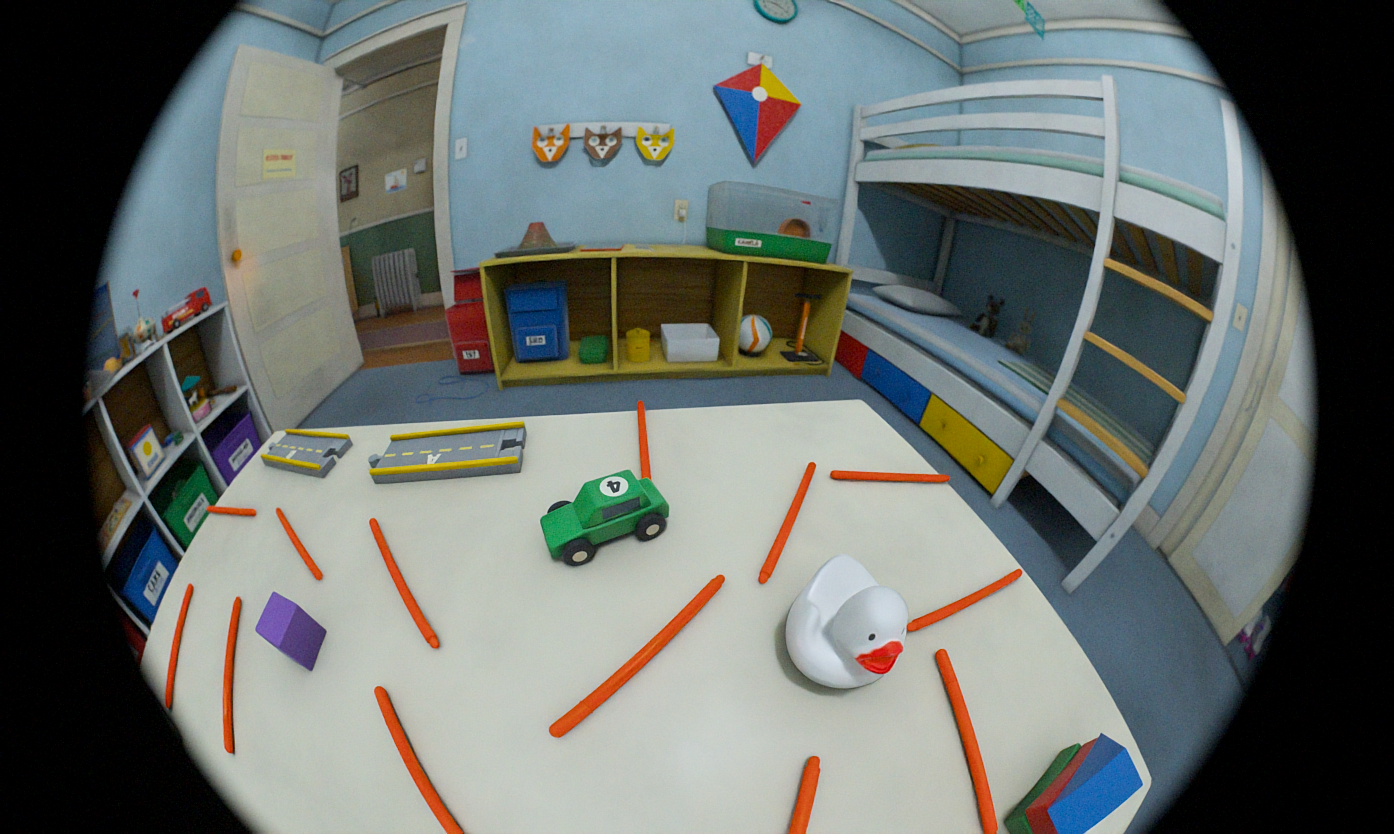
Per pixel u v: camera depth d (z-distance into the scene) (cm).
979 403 108.1
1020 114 57.1
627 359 167.8
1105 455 58.7
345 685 9.9
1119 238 56.9
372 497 24.7
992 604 19.9
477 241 146.5
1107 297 90.5
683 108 134.4
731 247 142.5
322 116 64.2
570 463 33.5
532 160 132.7
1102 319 96.3
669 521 28.4
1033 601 19.1
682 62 119.3
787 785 11.1
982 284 177.3
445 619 17.3
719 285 179.5
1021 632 16.9
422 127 188.5
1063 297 119.2
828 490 32.7
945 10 84.4
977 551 25.1
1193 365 43.3
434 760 8.9
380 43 57.6
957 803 7.3
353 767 5.4
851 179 162.6
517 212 145.0
